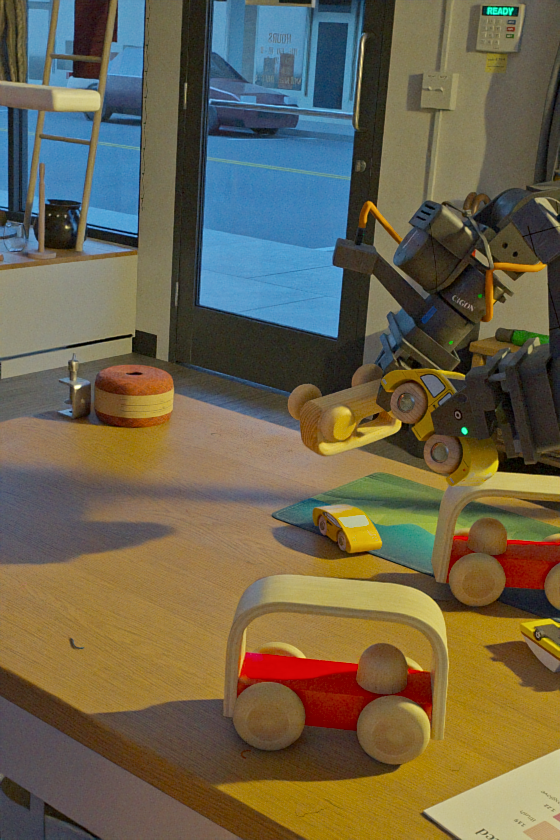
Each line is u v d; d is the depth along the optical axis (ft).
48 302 15.337
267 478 4.839
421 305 3.957
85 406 5.449
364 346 14.229
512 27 12.147
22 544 4.040
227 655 2.909
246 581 3.875
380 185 13.649
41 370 15.521
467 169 12.894
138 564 3.947
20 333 15.096
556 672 3.422
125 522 4.289
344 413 3.840
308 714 2.935
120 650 3.375
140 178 16.248
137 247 16.542
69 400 5.457
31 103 3.974
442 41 12.793
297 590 2.916
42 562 3.911
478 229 3.792
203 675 3.270
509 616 3.755
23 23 15.589
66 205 15.728
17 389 14.621
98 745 3.024
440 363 3.921
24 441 5.082
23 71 15.733
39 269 15.089
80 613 3.578
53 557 3.955
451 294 3.902
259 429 5.469
